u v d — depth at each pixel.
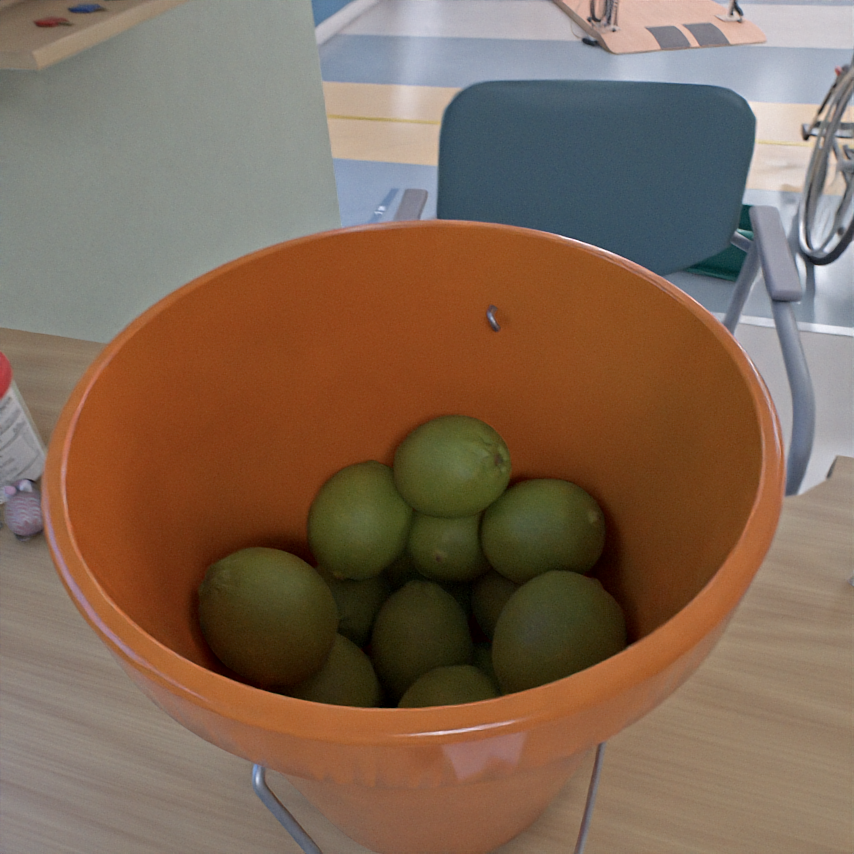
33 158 0.987
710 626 0.175
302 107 1.774
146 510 0.285
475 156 1.087
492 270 0.347
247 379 0.347
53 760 0.424
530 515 0.344
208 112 1.381
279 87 1.642
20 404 0.572
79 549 0.201
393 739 0.157
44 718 0.444
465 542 0.385
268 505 0.389
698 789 0.396
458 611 0.380
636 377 0.318
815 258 2.150
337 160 2.999
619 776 0.403
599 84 1.024
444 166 1.096
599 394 0.344
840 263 2.210
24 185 0.979
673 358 0.292
